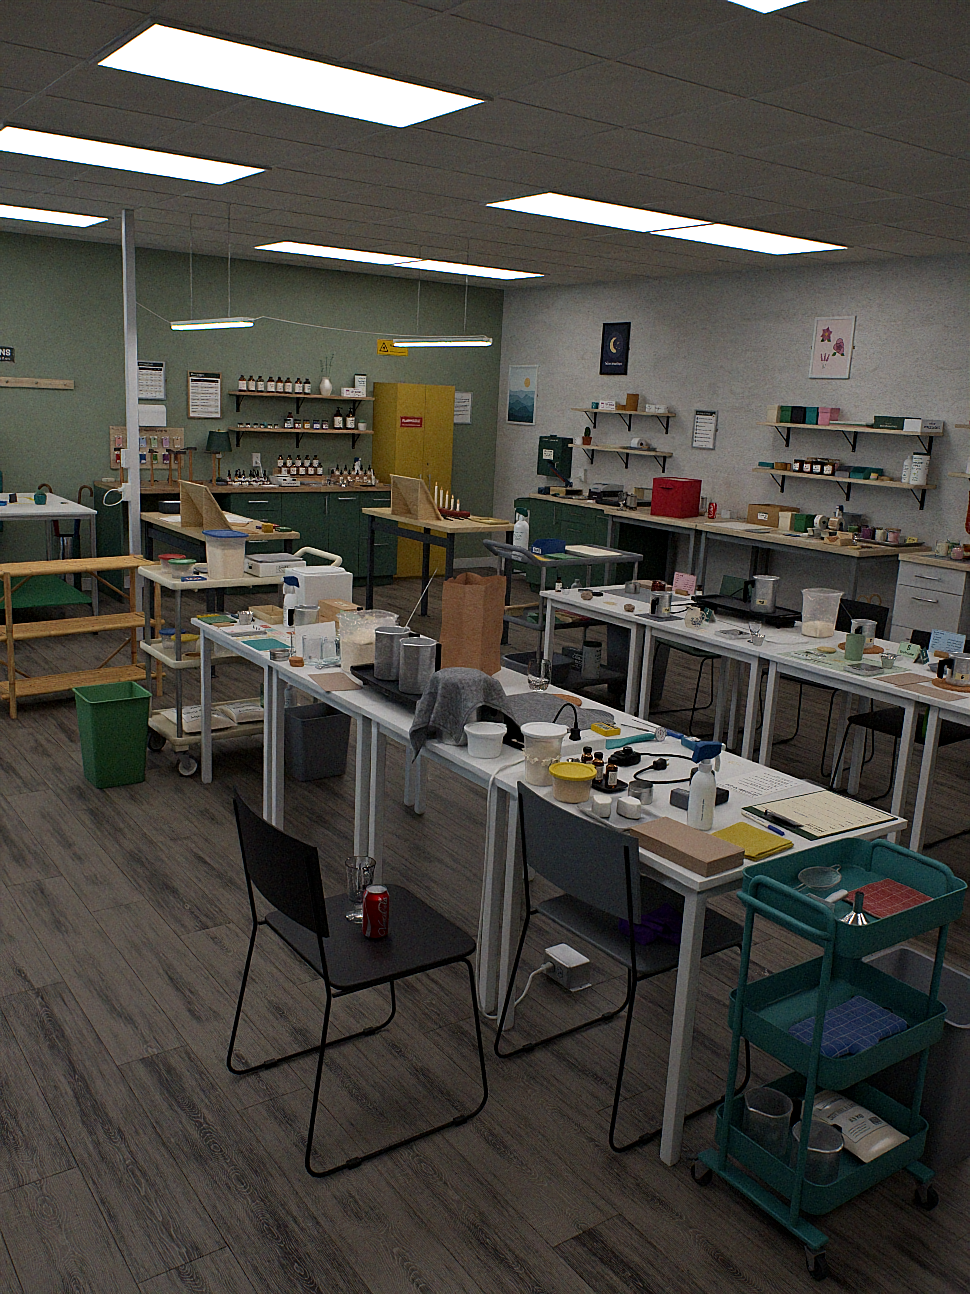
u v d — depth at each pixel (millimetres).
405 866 4152
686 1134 2707
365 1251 2290
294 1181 2481
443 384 10724
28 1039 2960
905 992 2497
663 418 9276
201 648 4776
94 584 7537
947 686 4173
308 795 4823
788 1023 2441
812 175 4915
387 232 7356
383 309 10186
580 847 2566
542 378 10530
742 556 8710
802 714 6493
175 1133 2620
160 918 3659
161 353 9115
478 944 3067
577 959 3368
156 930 3578
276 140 4744
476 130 4386
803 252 7214
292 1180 2484
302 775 4973
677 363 9089
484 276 9659
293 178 5598
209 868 4052
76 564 5910
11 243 8305
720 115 3977
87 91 4080
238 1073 2837
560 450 10199
